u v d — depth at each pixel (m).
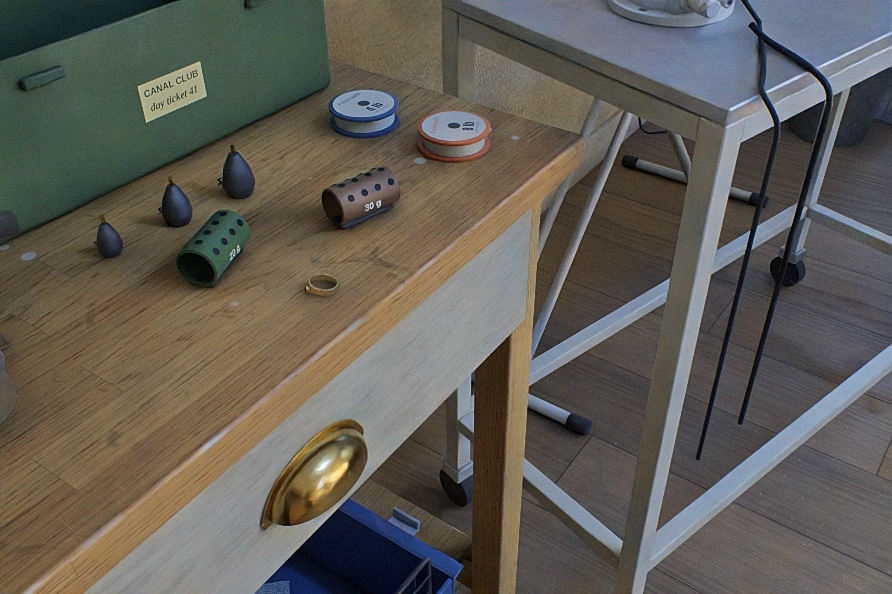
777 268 1.910
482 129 0.745
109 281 0.610
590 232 2.090
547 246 2.045
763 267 1.975
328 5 1.298
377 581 1.060
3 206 0.632
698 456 0.976
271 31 0.767
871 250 2.023
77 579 0.443
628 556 1.112
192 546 0.532
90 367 0.542
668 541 1.155
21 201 0.641
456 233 0.655
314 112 0.813
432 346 0.700
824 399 1.359
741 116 0.746
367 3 1.369
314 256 0.633
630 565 1.117
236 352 0.552
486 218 0.674
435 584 0.990
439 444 1.563
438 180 0.716
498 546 1.076
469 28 0.946
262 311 0.583
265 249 0.640
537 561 1.372
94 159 0.676
